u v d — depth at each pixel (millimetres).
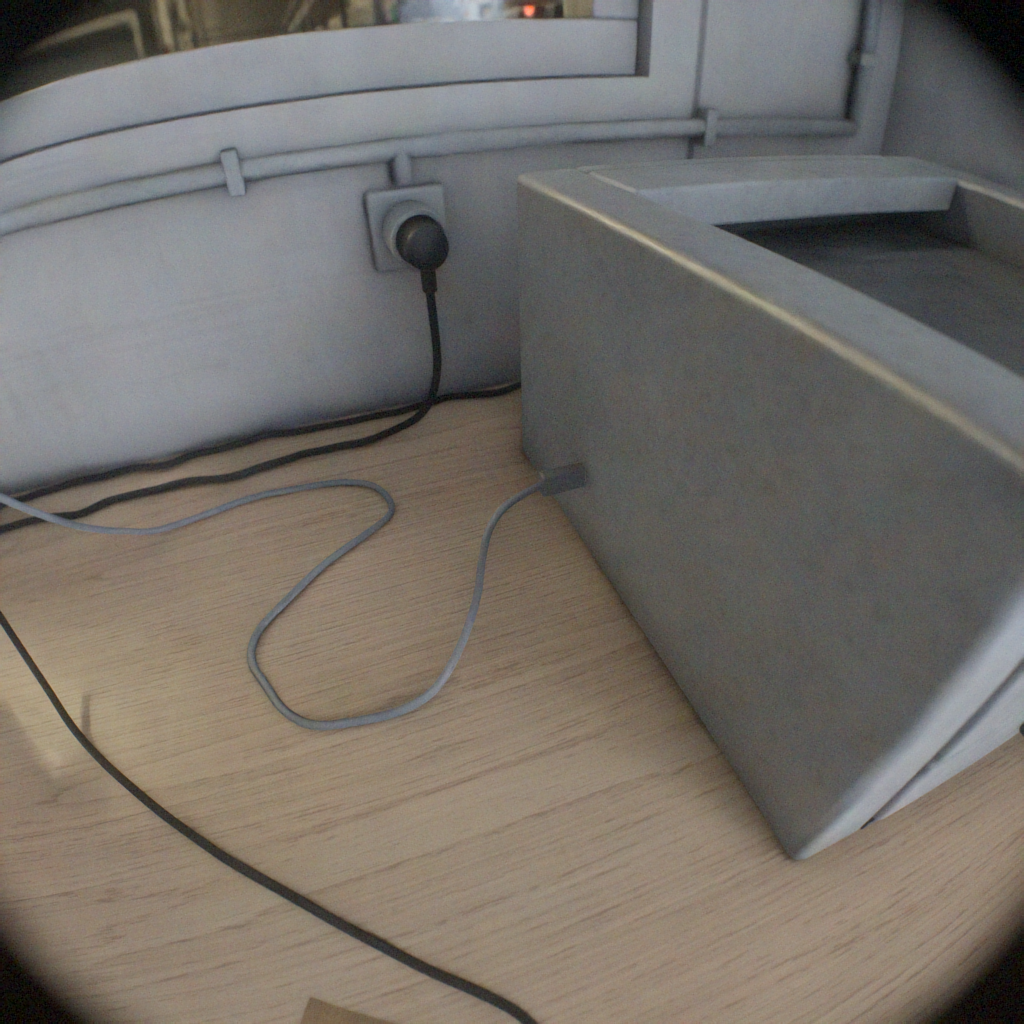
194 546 417
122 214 391
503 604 367
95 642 351
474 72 430
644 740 295
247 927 231
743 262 210
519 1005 209
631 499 313
